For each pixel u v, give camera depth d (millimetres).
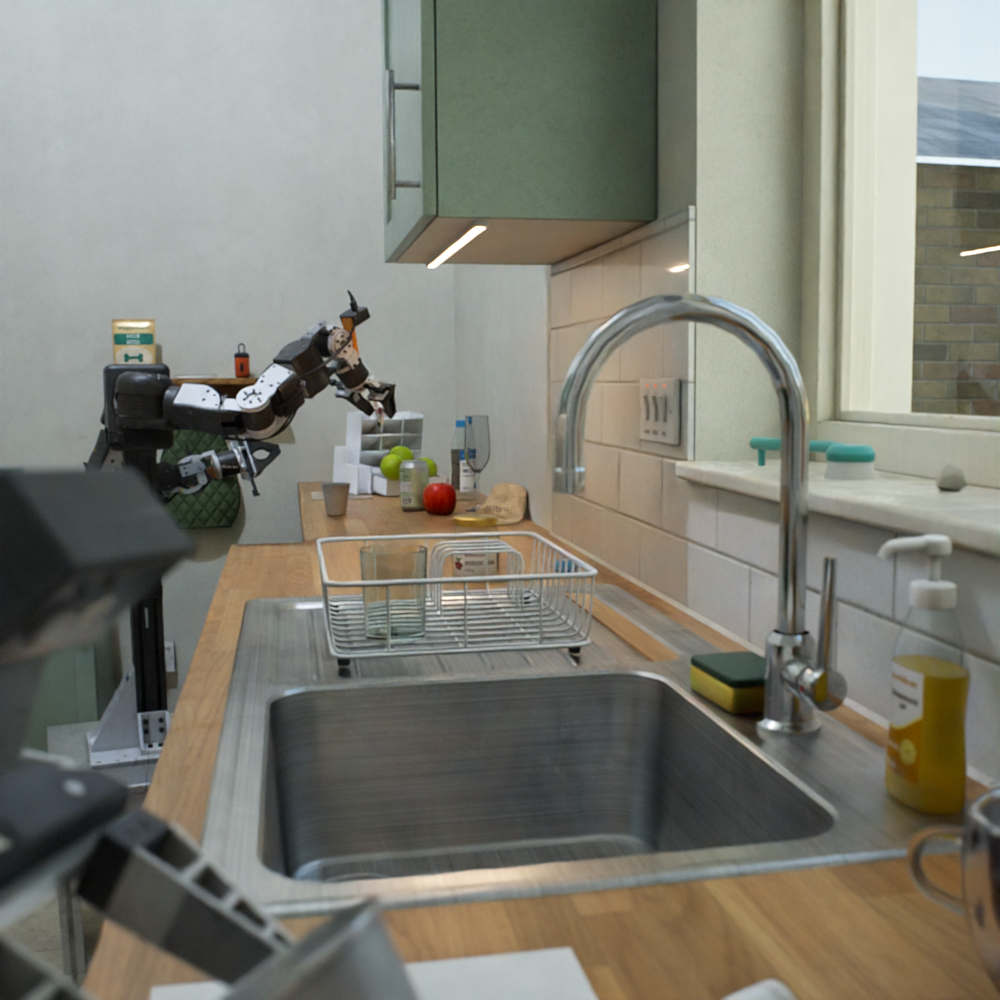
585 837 1132
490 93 1464
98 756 2165
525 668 1166
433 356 3382
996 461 1028
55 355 3175
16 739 308
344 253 3299
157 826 350
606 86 1492
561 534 2086
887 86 1409
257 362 3285
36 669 309
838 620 1030
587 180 1500
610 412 1746
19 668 300
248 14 3175
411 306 3353
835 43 1337
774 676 920
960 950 567
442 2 1439
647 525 1581
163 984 542
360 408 2257
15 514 262
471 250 1858
